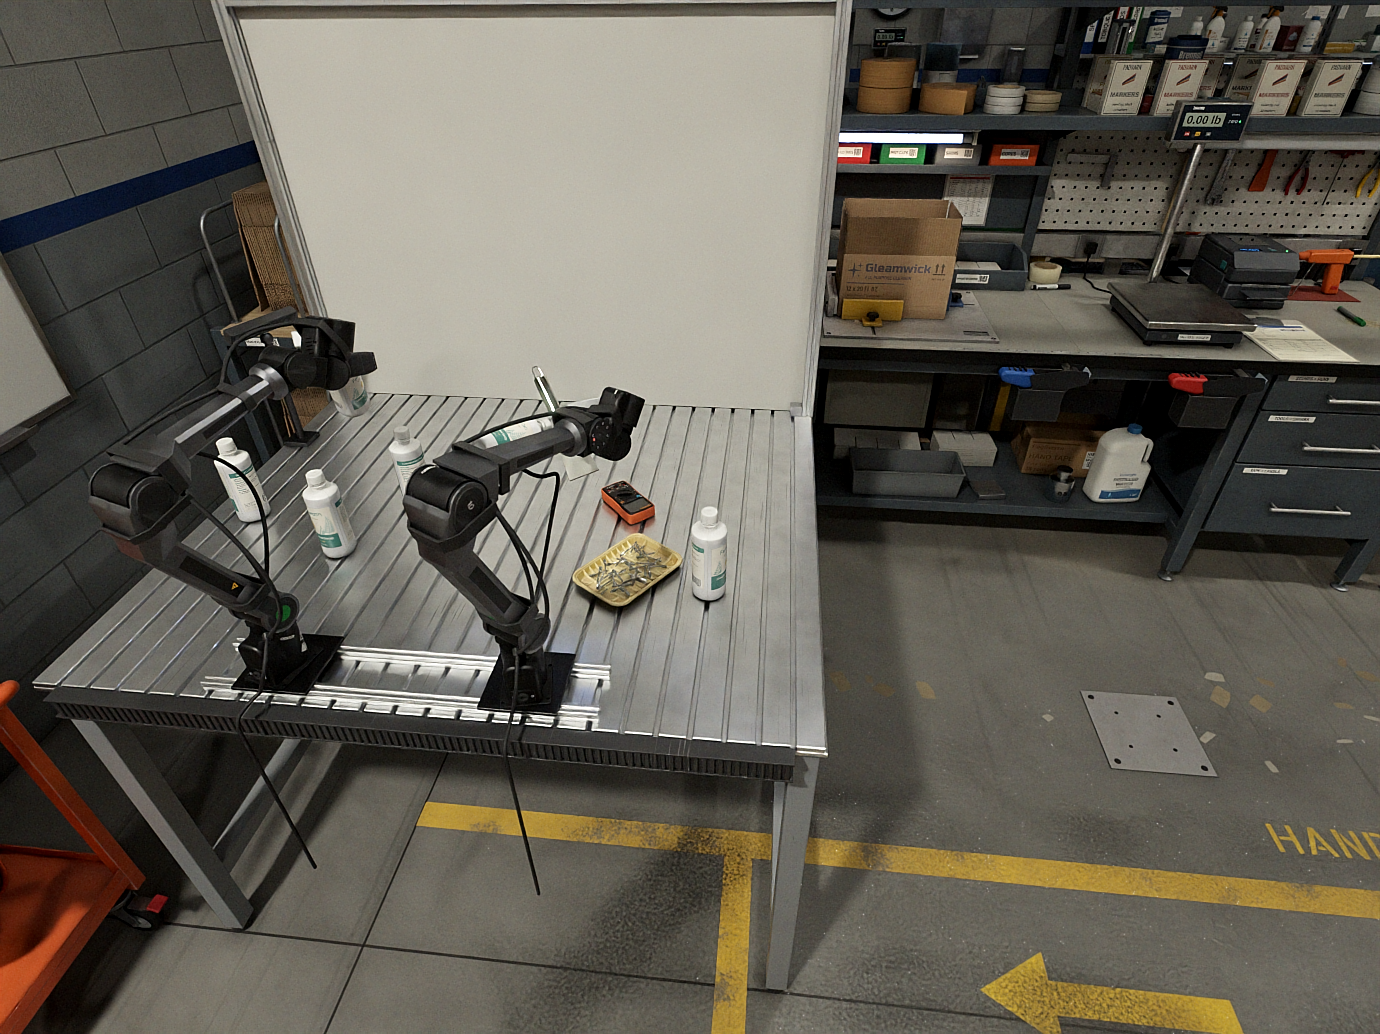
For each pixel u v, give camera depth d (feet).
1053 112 7.871
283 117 5.605
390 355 6.664
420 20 5.145
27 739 4.672
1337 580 8.944
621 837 6.372
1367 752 6.991
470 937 5.725
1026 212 8.983
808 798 4.010
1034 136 8.517
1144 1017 5.244
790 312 6.047
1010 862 6.162
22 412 6.827
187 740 7.226
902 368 7.791
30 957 5.017
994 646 8.127
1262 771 6.837
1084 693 7.573
